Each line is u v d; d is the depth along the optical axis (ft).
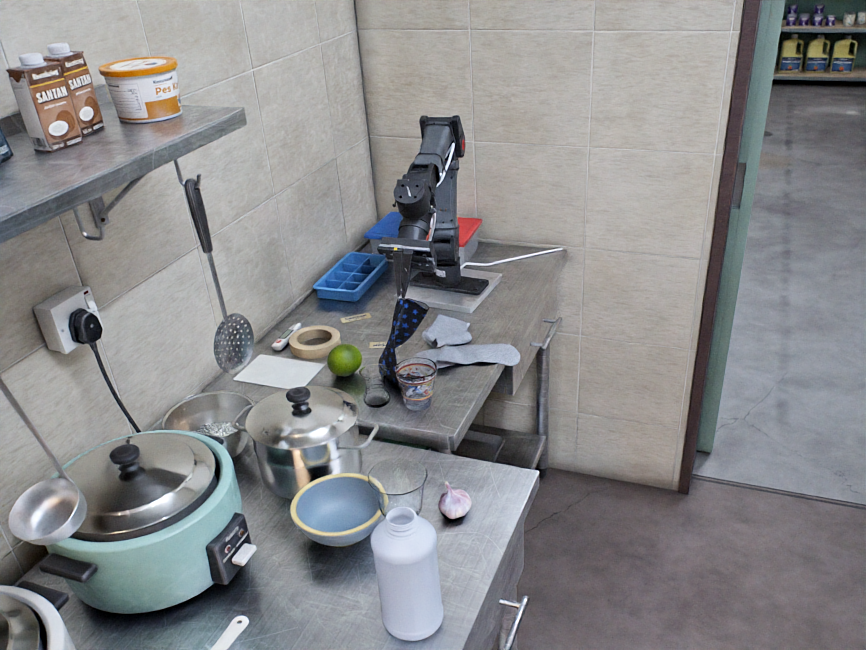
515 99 6.722
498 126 6.898
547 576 7.407
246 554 3.974
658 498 8.245
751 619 6.875
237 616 3.923
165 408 5.234
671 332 7.375
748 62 5.945
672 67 6.169
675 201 6.714
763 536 7.710
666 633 6.793
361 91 7.111
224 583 3.961
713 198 6.593
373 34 6.847
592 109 6.547
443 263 6.499
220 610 3.961
